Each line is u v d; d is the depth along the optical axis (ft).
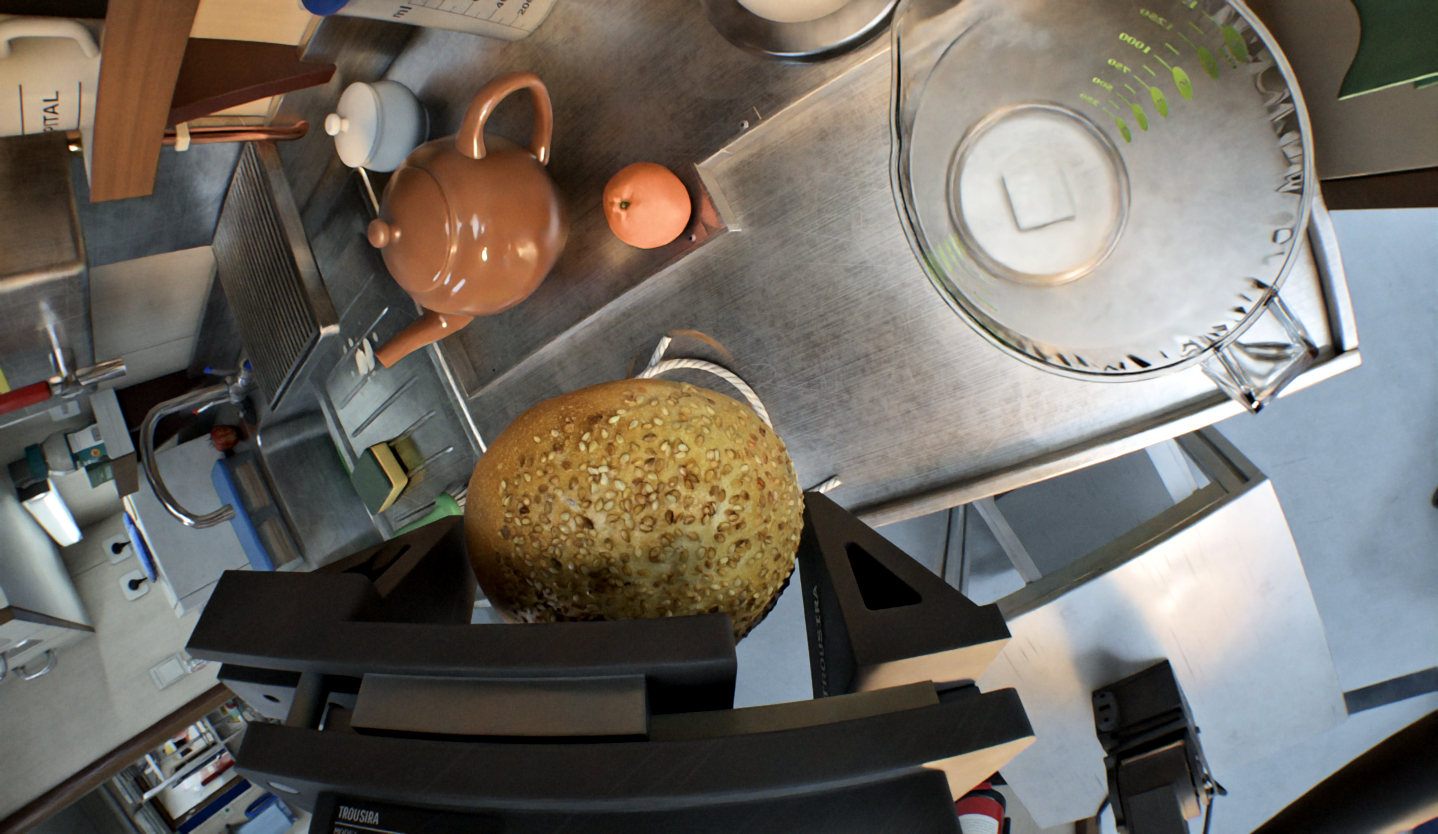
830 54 0.906
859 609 0.318
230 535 3.380
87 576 3.709
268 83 1.140
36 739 2.795
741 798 0.175
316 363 1.647
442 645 0.220
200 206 1.551
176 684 4.109
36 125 0.627
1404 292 1.794
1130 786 1.086
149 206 1.357
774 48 0.938
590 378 1.484
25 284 0.760
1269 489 1.107
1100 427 0.906
